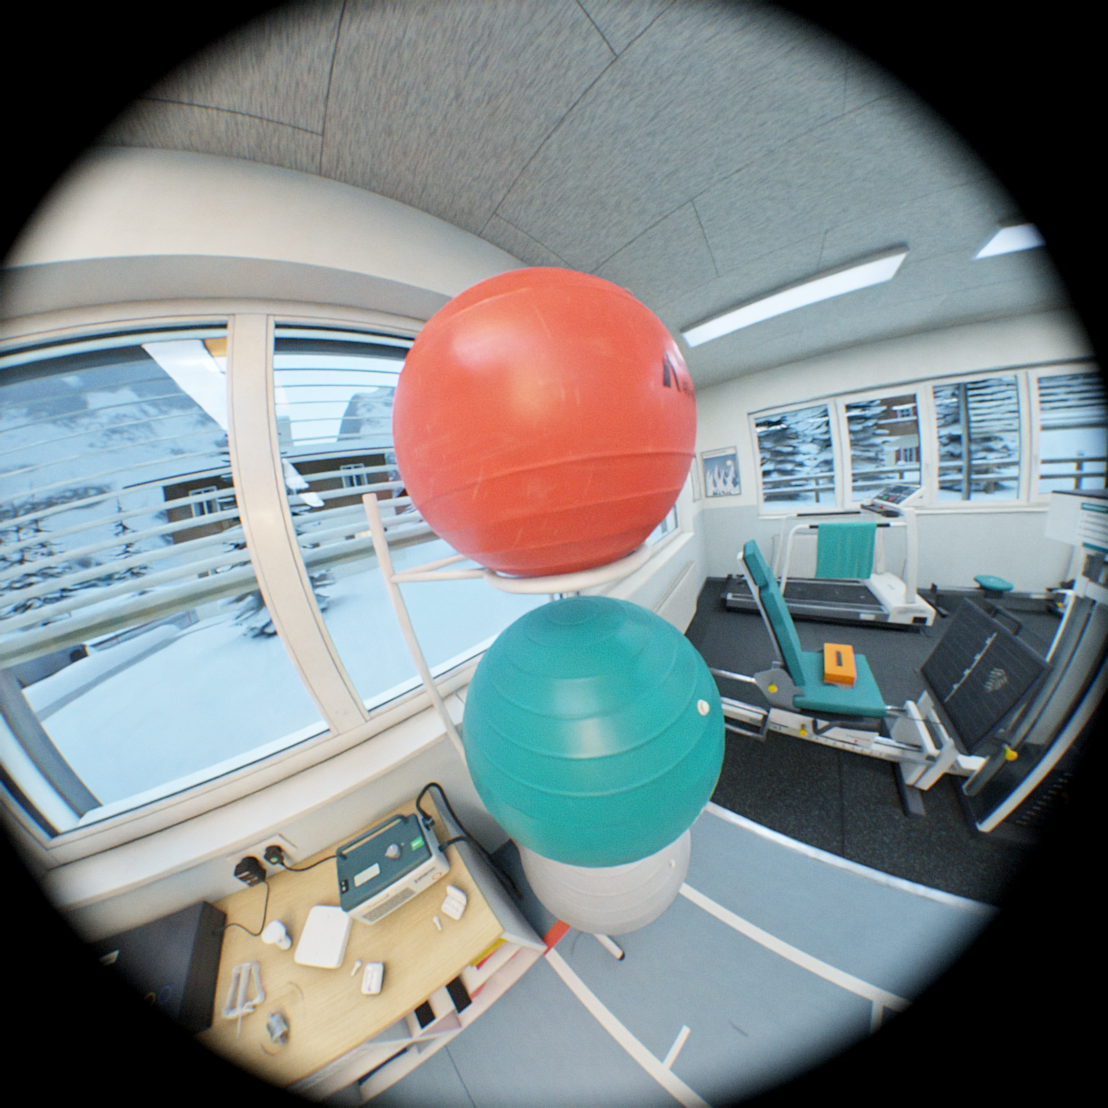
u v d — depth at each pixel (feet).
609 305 0.465
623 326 0.467
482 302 0.473
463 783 2.011
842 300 2.300
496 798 0.803
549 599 2.686
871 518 4.685
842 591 4.927
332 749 1.557
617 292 0.502
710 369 6.360
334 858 0.981
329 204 0.935
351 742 1.681
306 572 1.597
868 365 3.557
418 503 0.806
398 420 0.667
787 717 2.308
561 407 0.487
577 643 1.067
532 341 0.449
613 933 0.860
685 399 0.587
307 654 1.541
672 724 0.761
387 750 1.669
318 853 0.984
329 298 1.403
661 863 1.126
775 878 1.072
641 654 0.979
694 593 6.982
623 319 0.469
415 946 0.529
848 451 4.990
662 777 0.658
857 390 4.206
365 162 0.821
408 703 2.095
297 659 1.492
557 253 2.424
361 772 1.422
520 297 0.451
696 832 1.993
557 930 1.257
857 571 3.913
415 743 1.755
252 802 0.941
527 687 0.971
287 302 1.211
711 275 2.665
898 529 4.024
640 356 0.482
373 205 1.175
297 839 0.936
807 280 2.135
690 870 1.569
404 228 1.431
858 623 4.005
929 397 2.539
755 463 7.699
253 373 1.172
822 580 5.869
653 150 0.952
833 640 4.088
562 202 1.642
